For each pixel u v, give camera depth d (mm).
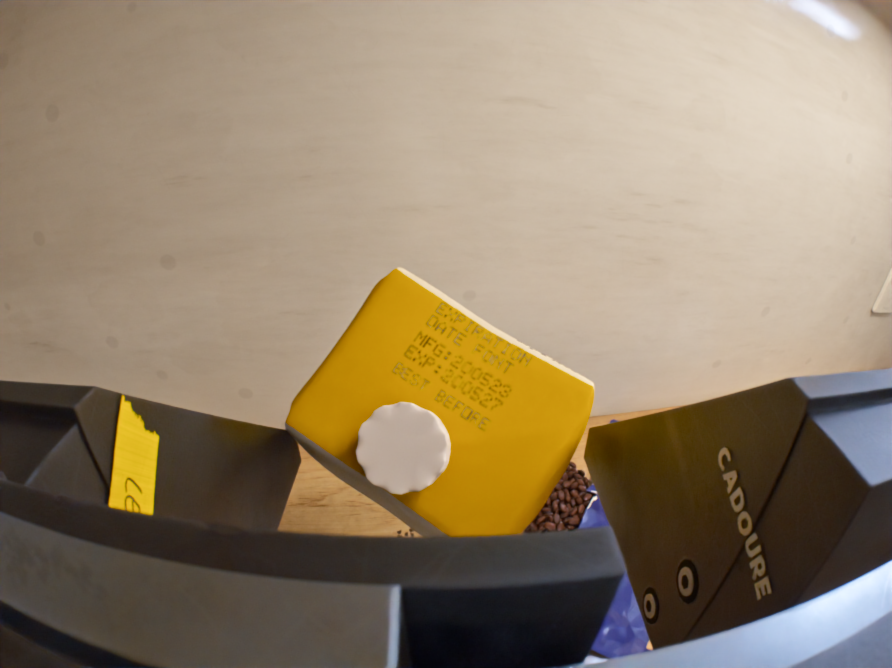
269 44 238
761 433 53
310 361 399
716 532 62
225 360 384
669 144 317
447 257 356
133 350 361
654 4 245
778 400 50
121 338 351
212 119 260
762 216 368
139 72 226
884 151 327
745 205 359
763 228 377
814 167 338
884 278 455
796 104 296
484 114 290
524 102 288
